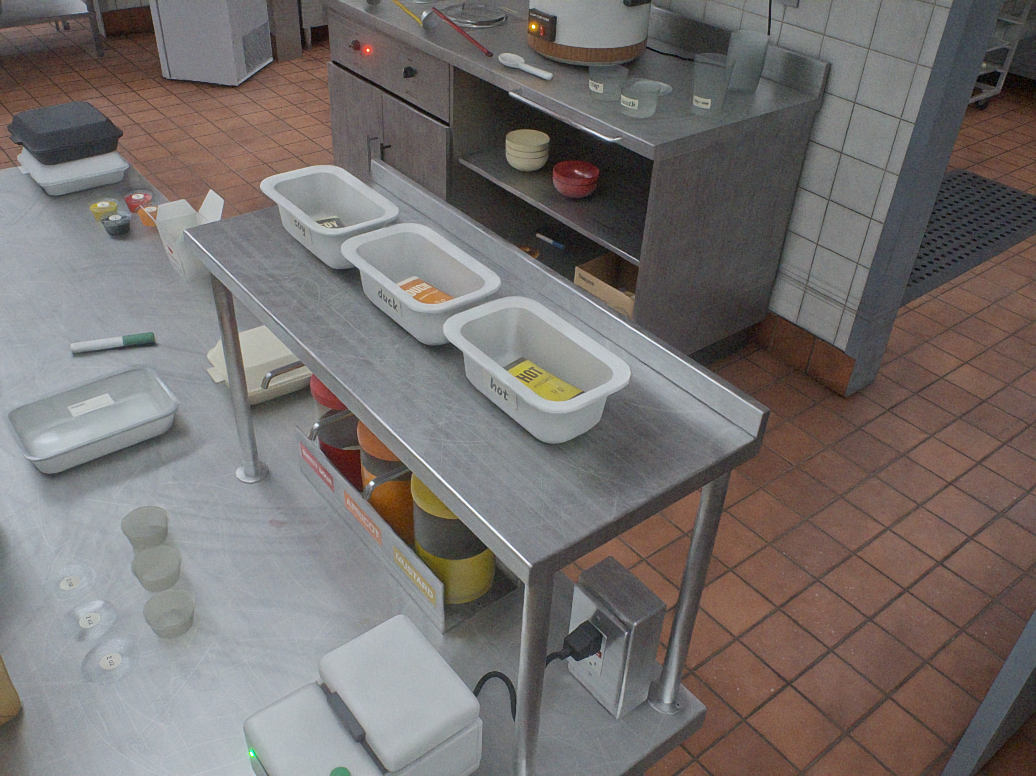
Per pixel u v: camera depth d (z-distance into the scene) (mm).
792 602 2336
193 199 4023
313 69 5484
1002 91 5722
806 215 2935
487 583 1173
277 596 1186
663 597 2330
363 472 1201
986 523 2600
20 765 986
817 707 2090
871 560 2465
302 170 1128
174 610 1161
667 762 1965
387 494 1188
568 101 2607
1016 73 5460
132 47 5667
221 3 4900
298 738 922
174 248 1755
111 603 1165
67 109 2108
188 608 1164
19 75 5180
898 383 3134
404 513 1207
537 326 893
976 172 4657
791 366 3188
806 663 2187
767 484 2691
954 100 2507
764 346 3256
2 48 5543
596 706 1076
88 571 1206
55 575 1198
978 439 2906
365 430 1173
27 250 1874
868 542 2519
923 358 3264
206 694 1066
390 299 947
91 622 1140
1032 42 5915
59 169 2043
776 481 2704
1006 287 3708
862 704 2102
